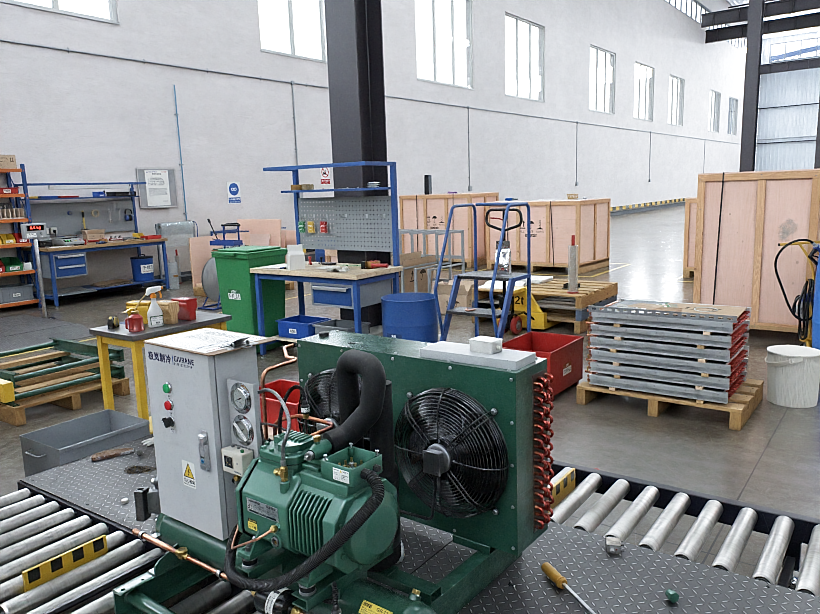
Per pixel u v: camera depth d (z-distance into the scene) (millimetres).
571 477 2735
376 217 5757
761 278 6034
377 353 2192
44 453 3231
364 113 6309
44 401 4605
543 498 2020
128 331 3752
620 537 2324
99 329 3837
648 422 4147
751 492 3196
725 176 6054
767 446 3728
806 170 5696
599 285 7135
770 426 4022
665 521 2401
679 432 3969
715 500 2542
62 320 8308
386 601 1608
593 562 2158
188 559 1911
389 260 6517
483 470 2125
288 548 1654
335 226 6041
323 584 1629
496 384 1931
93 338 7182
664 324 4153
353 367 1754
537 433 1993
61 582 2168
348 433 1726
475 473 2005
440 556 2220
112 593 2082
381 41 6179
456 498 1997
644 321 4221
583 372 5274
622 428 4061
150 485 2844
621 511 3049
